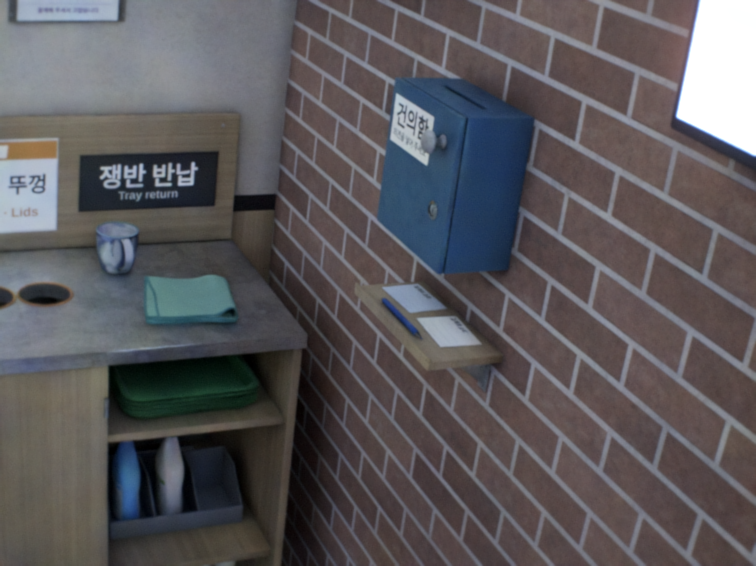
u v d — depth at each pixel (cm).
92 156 235.7
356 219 220.7
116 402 224.0
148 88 237.6
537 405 165.7
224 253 250.4
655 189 138.2
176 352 208.0
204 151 246.5
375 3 207.1
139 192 243.7
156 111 240.5
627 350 145.3
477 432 182.4
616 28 142.8
